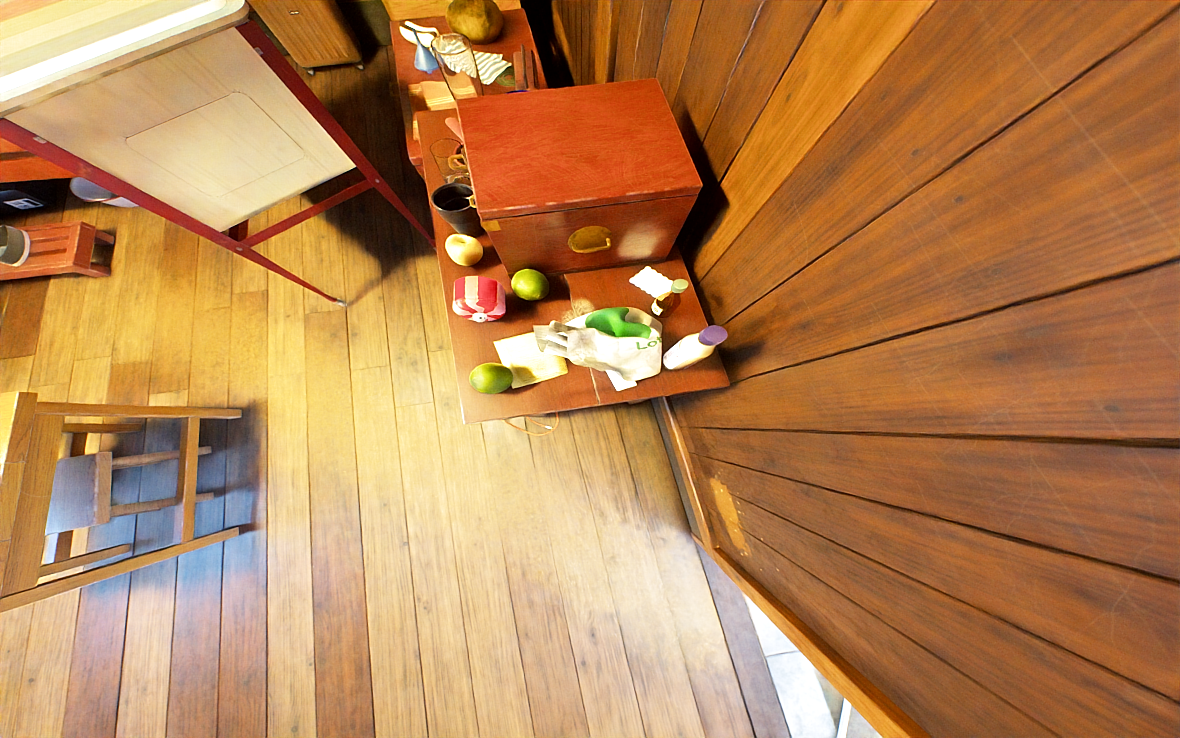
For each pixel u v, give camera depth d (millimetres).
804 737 1057
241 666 1106
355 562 1189
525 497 1248
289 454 1289
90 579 846
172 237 1551
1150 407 176
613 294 619
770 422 532
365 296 1471
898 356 302
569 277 628
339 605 1153
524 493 1252
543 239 502
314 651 1119
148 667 1105
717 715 1072
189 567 1184
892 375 312
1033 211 199
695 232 624
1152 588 190
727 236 524
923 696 368
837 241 334
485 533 1214
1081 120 175
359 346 1408
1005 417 237
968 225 231
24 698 1083
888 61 254
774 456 545
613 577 1177
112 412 962
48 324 1433
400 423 1321
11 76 554
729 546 860
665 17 544
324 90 1800
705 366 581
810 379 419
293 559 1191
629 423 1322
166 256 1523
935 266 256
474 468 1275
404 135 1716
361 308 1455
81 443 1152
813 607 542
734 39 405
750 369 552
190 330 1426
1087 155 176
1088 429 199
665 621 1141
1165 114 152
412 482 1262
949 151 231
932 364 275
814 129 329
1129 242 170
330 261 1518
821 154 328
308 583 1171
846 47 281
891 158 268
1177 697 191
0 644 1122
